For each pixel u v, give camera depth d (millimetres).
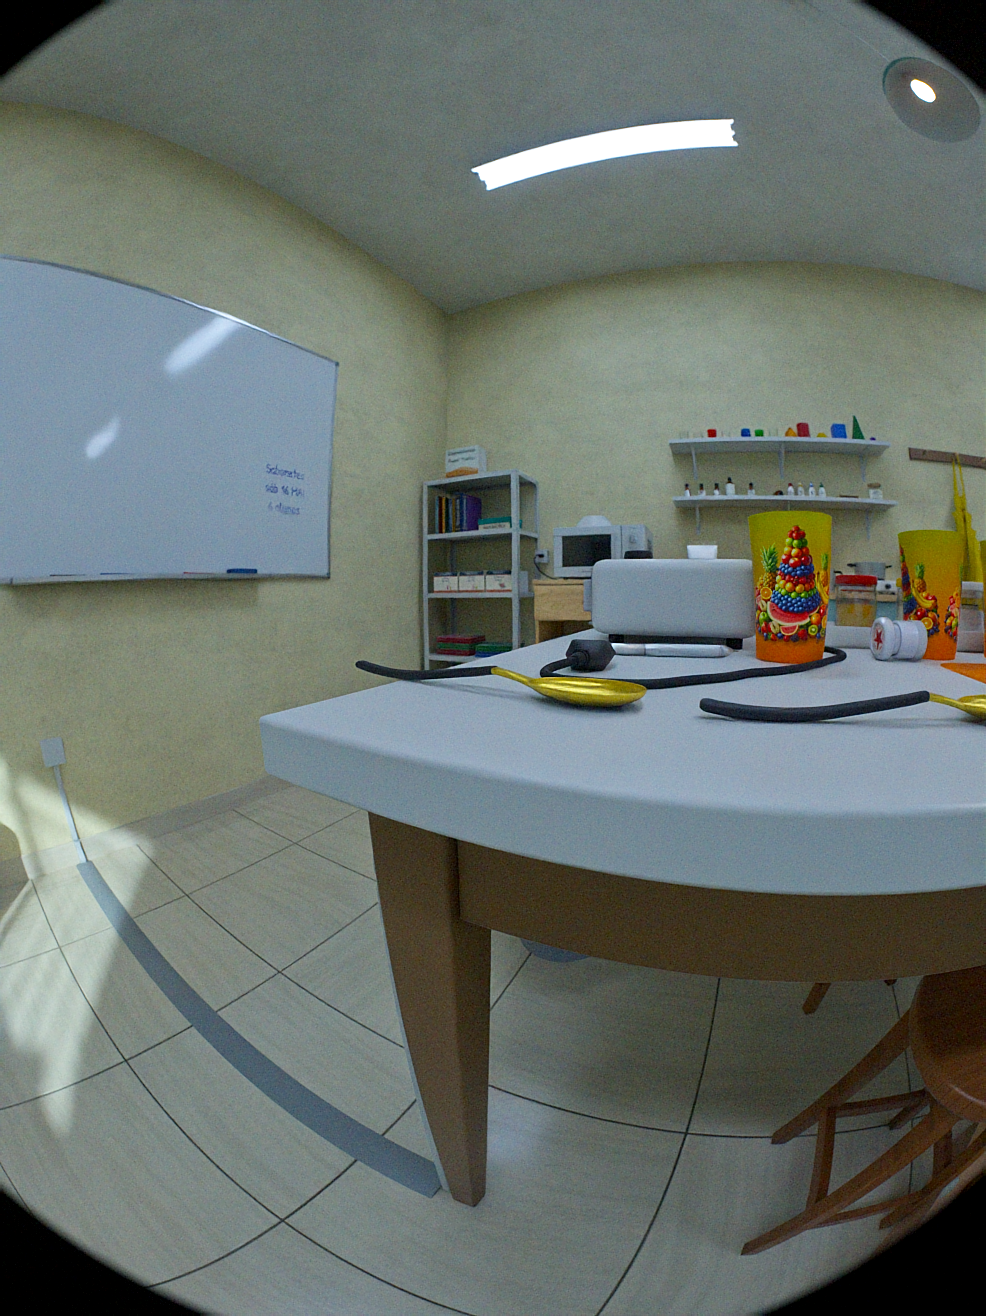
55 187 483
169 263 1081
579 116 1015
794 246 1551
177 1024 547
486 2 393
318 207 1563
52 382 838
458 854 205
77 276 768
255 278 1455
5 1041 242
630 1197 259
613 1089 501
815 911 127
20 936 562
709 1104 416
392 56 660
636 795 121
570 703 231
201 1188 190
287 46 483
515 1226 229
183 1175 201
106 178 649
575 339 2419
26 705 895
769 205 1301
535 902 187
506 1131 429
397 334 2362
